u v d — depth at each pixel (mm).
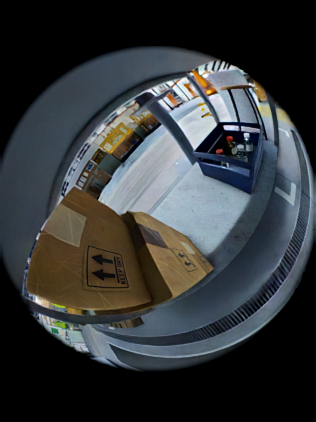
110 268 75
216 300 275
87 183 4305
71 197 97
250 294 157
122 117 3209
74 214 85
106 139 3264
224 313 184
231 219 298
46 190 213
